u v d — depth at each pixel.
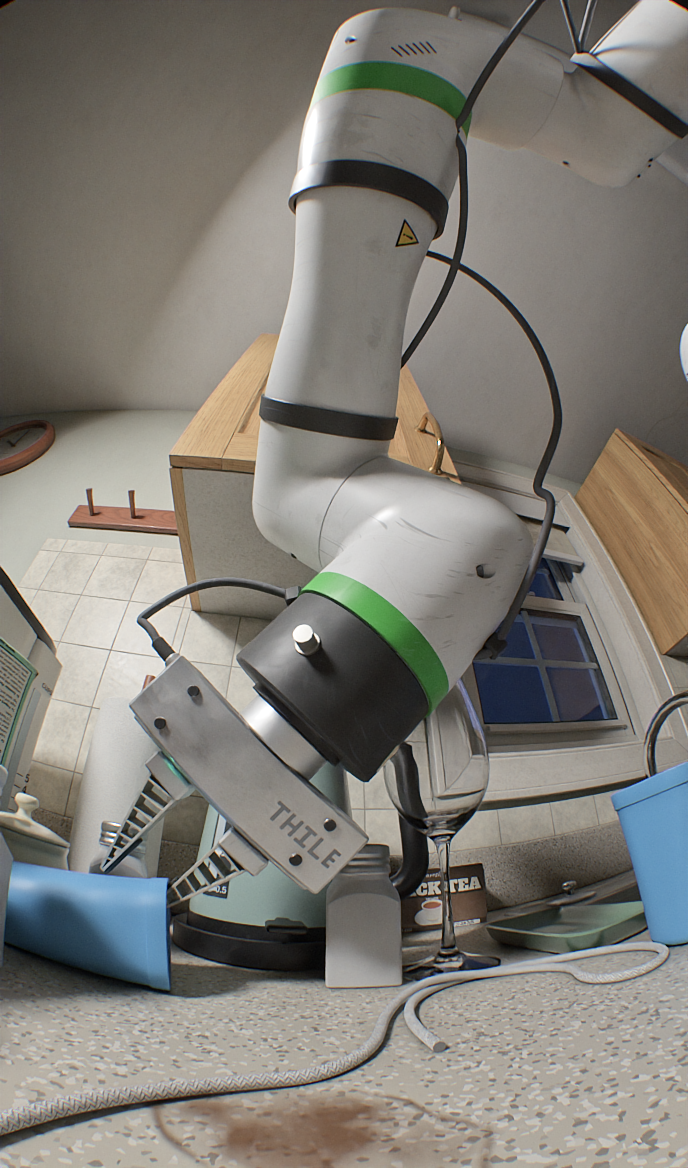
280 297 0.894
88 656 0.570
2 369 0.906
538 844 0.486
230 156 0.530
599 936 0.139
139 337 0.942
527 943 0.186
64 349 0.917
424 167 0.138
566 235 0.662
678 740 0.652
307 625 0.172
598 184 0.160
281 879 0.239
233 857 0.167
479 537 0.204
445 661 0.189
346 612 0.184
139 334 0.934
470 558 0.199
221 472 0.454
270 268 0.821
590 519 1.177
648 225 0.543
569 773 0.578
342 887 0.198
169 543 0.771
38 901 0.113
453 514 0.209
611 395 1.058
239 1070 0.058
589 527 1.125
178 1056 0.059
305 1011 0.117
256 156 0.540
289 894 0.232
